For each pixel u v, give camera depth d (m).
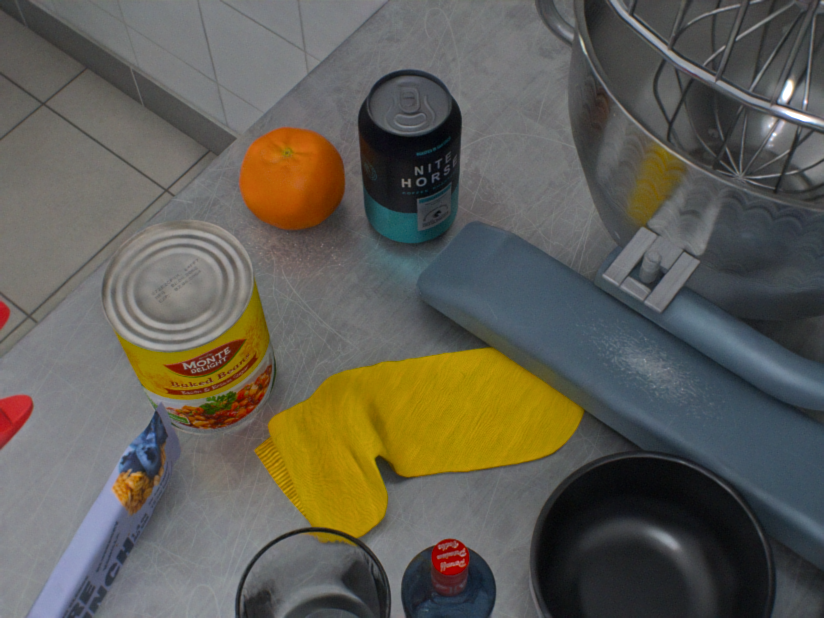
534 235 0.680
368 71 0.748
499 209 0.690
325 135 0.721
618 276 0.497
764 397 0.574
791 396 0.479
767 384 0.481
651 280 0.497
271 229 0.685
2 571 0.579
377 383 0.627
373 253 0.675
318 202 0.651
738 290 0.514
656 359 0.587
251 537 0.587
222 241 0.561
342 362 0.638
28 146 1.857
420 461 0.604
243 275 0.551
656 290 0.493
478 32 0.765
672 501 0.568
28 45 1.972
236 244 0.561
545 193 0.696
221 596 0.571
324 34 1.361
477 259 0.625
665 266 0.499
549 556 0.559
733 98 0.391
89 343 0.646
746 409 0.571
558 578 0.561
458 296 0.612
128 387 0.632
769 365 0.479
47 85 1.924
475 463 0.604
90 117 1.887
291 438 0.599
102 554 0.537
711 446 0.561
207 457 0.610
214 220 0.689
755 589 0.525
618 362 0.587
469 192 0.697
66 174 1.827
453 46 0.758
